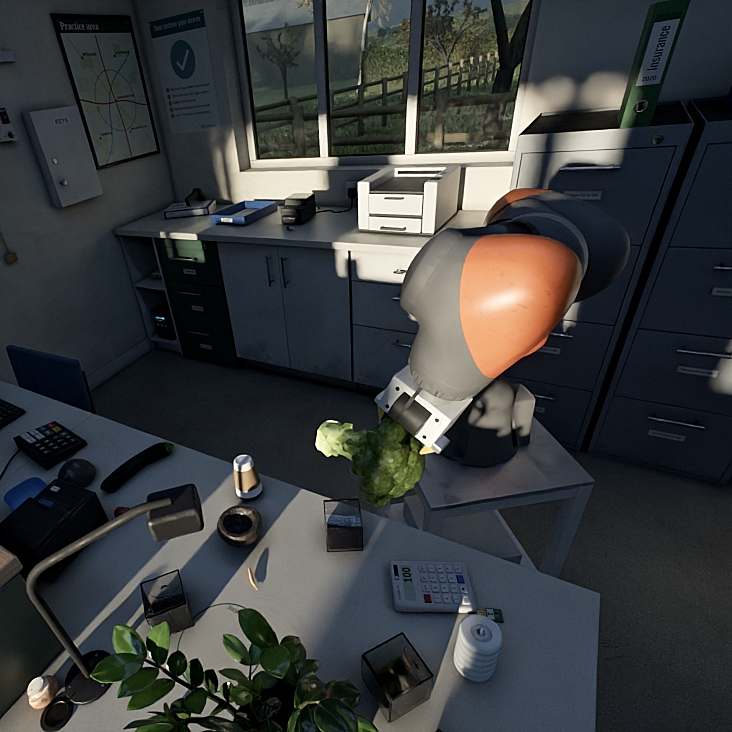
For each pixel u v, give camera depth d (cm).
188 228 276.3
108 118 278.2
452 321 47.2
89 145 272.0
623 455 204.2
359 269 225.6
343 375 265.9
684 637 145.2
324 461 228.9
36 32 235.0
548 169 164.3
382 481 66.4
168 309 326.8
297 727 51.2
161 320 329.5
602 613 153.5
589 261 71.5
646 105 148.3
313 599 90.8
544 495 121.1
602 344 185.1
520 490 120.0
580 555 171.3
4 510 121.1
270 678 63.5
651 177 151.6
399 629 84.0
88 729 76.5
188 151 311.3
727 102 156.8
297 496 113.5
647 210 156.4
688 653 141.5
